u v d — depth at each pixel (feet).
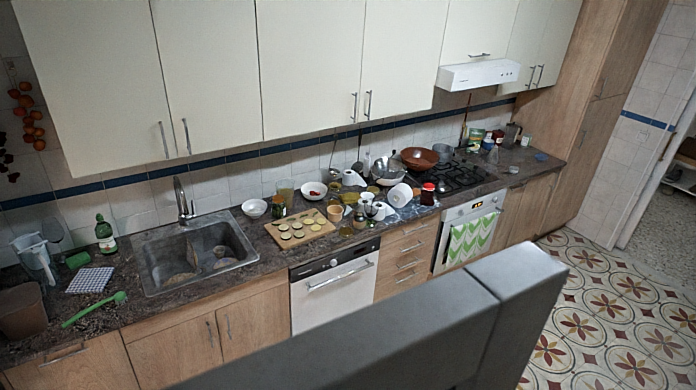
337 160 8.935
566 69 10.028
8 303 4.961
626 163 11.226
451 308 0.975
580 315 9.959
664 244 12.667
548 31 9.044
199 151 5.934
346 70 6.648
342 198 8.309
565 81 10.121
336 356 0.844
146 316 5.653
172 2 4.860
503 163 10.268
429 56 7.484
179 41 5.101
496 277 1.076
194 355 6.699
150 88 5.177
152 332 6.005
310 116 6.692
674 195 15.391
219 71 5.545
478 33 7.889
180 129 5.631
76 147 5.037
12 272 6.162
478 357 1.099
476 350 1.068
